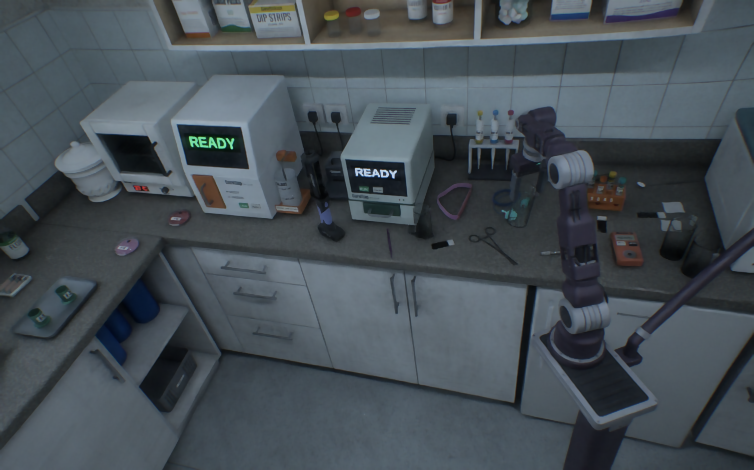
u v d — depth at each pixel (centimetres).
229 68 206.7
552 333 128.9
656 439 198.4
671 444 197.7
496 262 161.4
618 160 185.2
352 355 223.5
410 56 181.3
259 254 190.8
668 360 165.9
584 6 141.5
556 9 144.0
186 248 201.4
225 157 178.5
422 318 189.9
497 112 175.3
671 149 177.4
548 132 116.6
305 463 217.6
